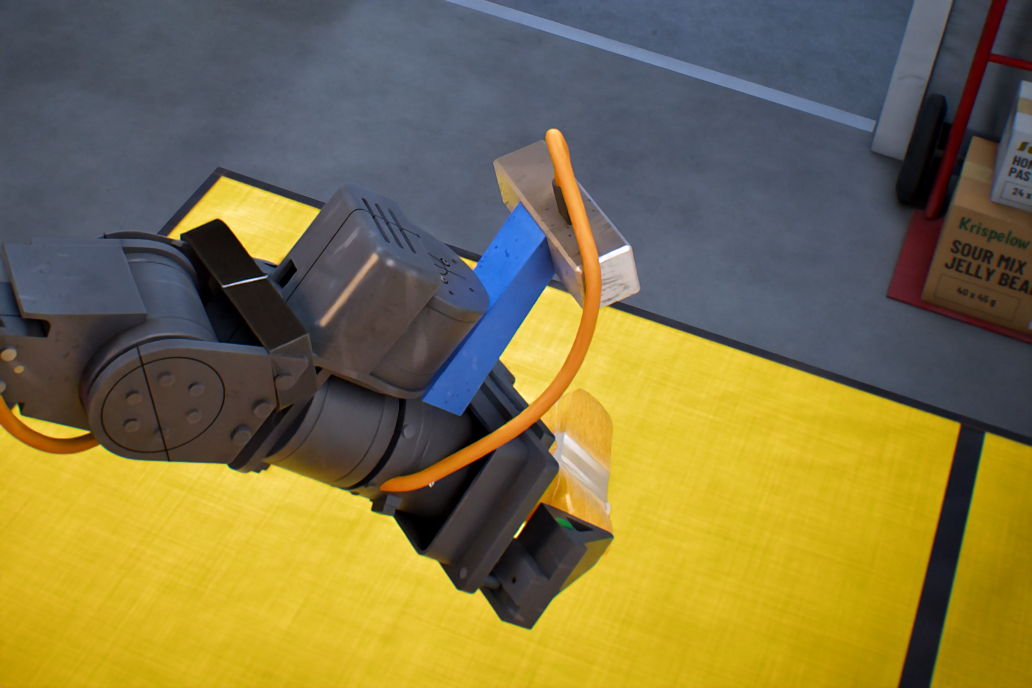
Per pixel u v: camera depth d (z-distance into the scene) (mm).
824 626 1180
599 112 3344
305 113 3233
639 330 1416
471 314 724
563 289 1448
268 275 739
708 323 2870
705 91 3447
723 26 3661
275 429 731
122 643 1105
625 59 3511
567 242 730
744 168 3245
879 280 3013
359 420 740
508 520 759
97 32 3378
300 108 3244
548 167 774
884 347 2867
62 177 2995
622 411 1336
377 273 695
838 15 3756
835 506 1276
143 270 705
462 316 722
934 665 1161
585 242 711
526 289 753
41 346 667
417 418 759
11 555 1153
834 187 3227
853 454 1323
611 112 3349
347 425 737
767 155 3289
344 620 1142
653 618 1172
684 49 3568
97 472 1224
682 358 1393
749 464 1303
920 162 3086
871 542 1250
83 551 1164
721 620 1176
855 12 3775
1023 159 2818
